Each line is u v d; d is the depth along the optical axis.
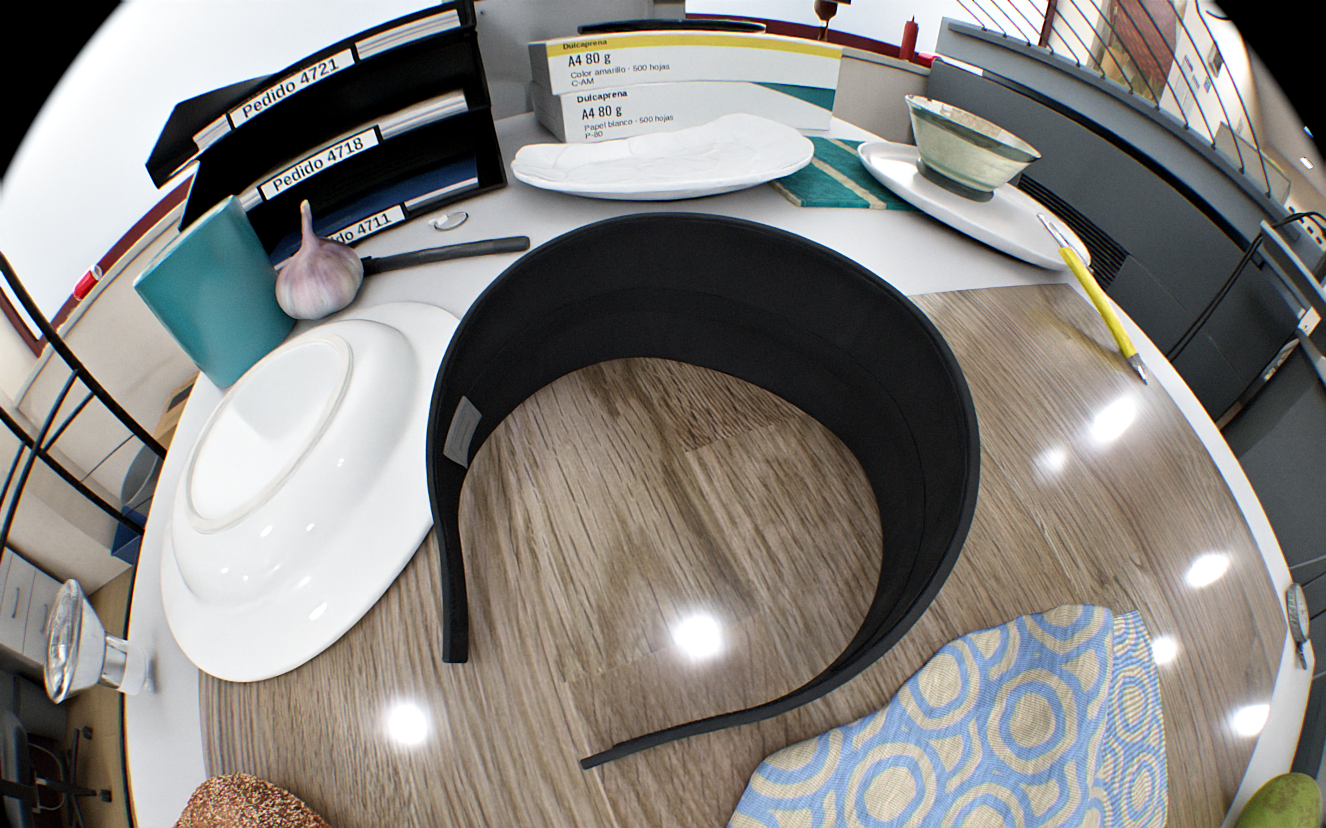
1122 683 0.085
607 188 0.196
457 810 0.083
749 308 0.122
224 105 0.145
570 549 0.119
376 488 0.120
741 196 0.242
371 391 0.127
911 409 0.099
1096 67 0.673
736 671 0.102
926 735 0.088
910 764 0.085
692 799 0.086
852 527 0.121
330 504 0.109
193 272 0.112
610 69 0.264
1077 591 0.106
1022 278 0.212
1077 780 0.058
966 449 0.076
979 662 0.096
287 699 0.092
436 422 0.107
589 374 0.152
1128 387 0.159
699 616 0.109
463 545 0.119
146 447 0.831
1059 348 0.170
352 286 0.183
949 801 0.078
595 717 0.096
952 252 0.218
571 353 0.145
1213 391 0.472
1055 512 0.121
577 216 0.228
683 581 0.114
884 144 0.288
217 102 0.134
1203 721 0.069
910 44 0.853
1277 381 0.263
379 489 0.121
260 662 0.093
